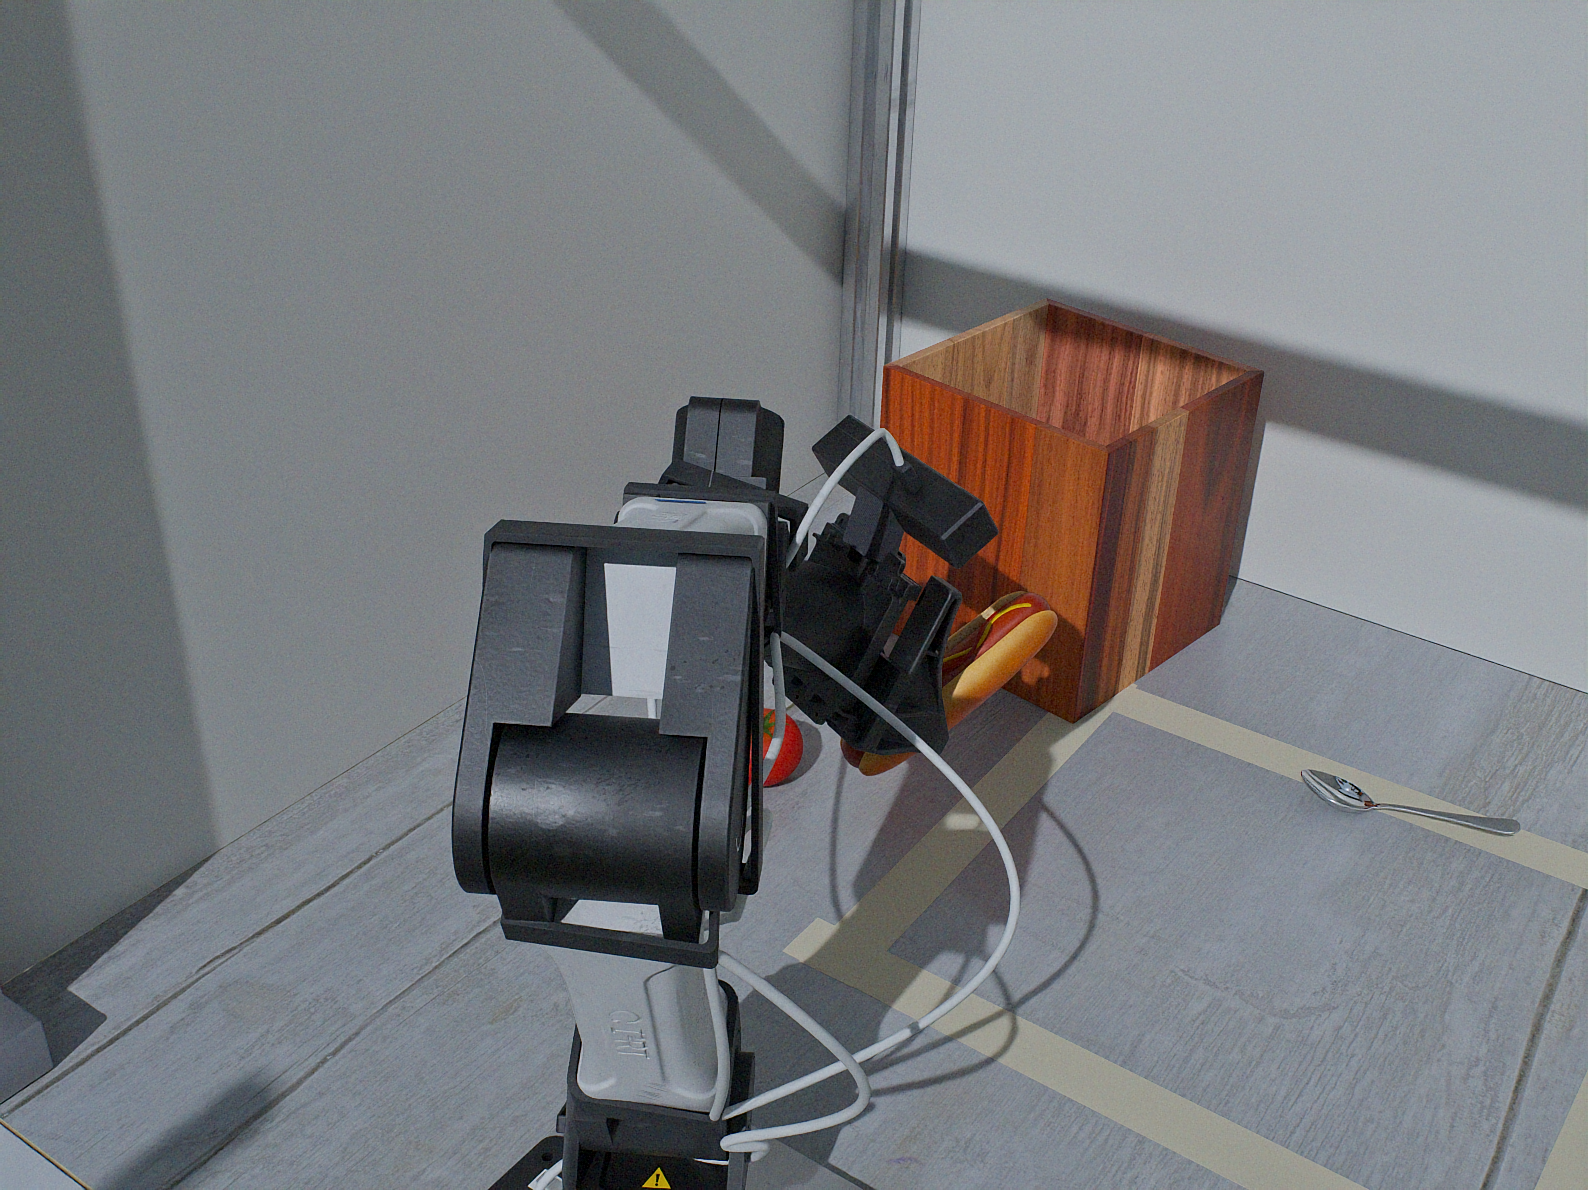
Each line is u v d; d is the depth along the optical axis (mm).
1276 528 1429
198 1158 918
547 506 1295
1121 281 1420
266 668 1113
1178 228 1372
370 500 1141
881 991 1036
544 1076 972
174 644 1045
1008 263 1474
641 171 1261
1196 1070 990
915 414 1276
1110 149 1378
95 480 962
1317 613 1424
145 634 1025
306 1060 978
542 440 1266
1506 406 1279
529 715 568
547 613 579
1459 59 1201
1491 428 1292
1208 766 1239
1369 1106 971
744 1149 764
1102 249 1418
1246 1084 982
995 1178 920
